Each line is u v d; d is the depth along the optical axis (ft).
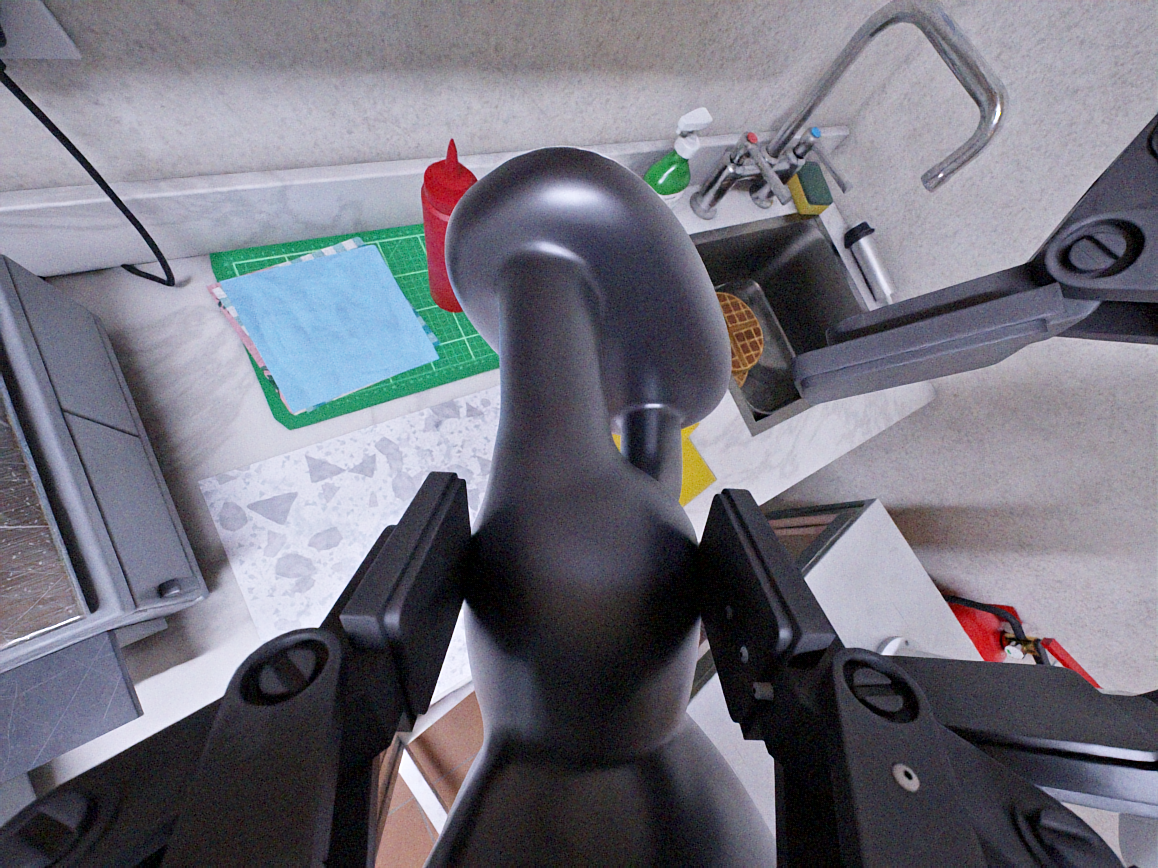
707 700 1.623
